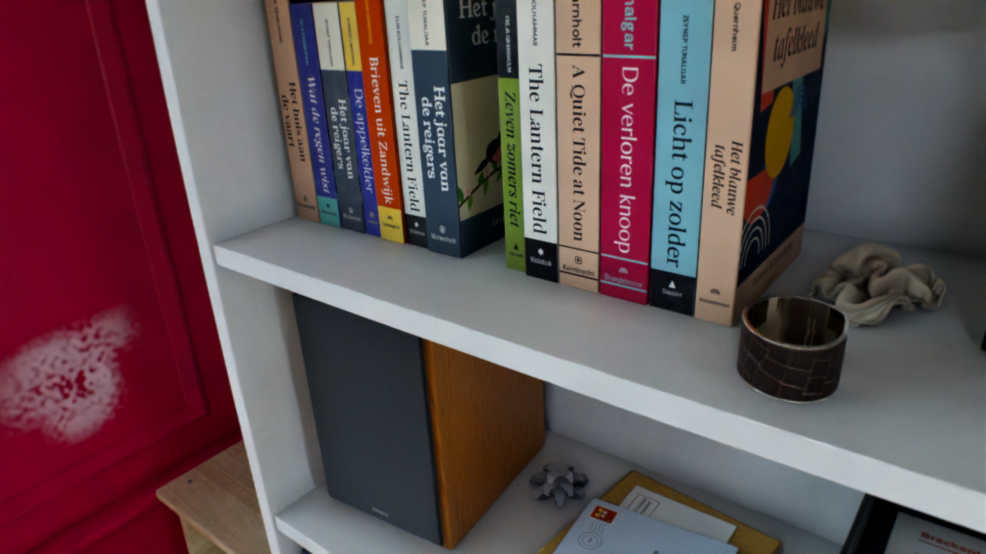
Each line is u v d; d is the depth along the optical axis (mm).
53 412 1104
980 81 486
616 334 443
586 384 413
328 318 655
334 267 570
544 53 458
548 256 516
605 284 493
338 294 539
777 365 360
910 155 531
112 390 1176
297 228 667
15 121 976
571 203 487
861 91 537
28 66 974
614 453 832
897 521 601
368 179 615
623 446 819
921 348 407
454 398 651
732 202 414
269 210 679
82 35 1022
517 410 768
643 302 478
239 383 695
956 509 302
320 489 803
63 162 1040
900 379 378
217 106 613
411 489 684
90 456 1168
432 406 631
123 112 1089
